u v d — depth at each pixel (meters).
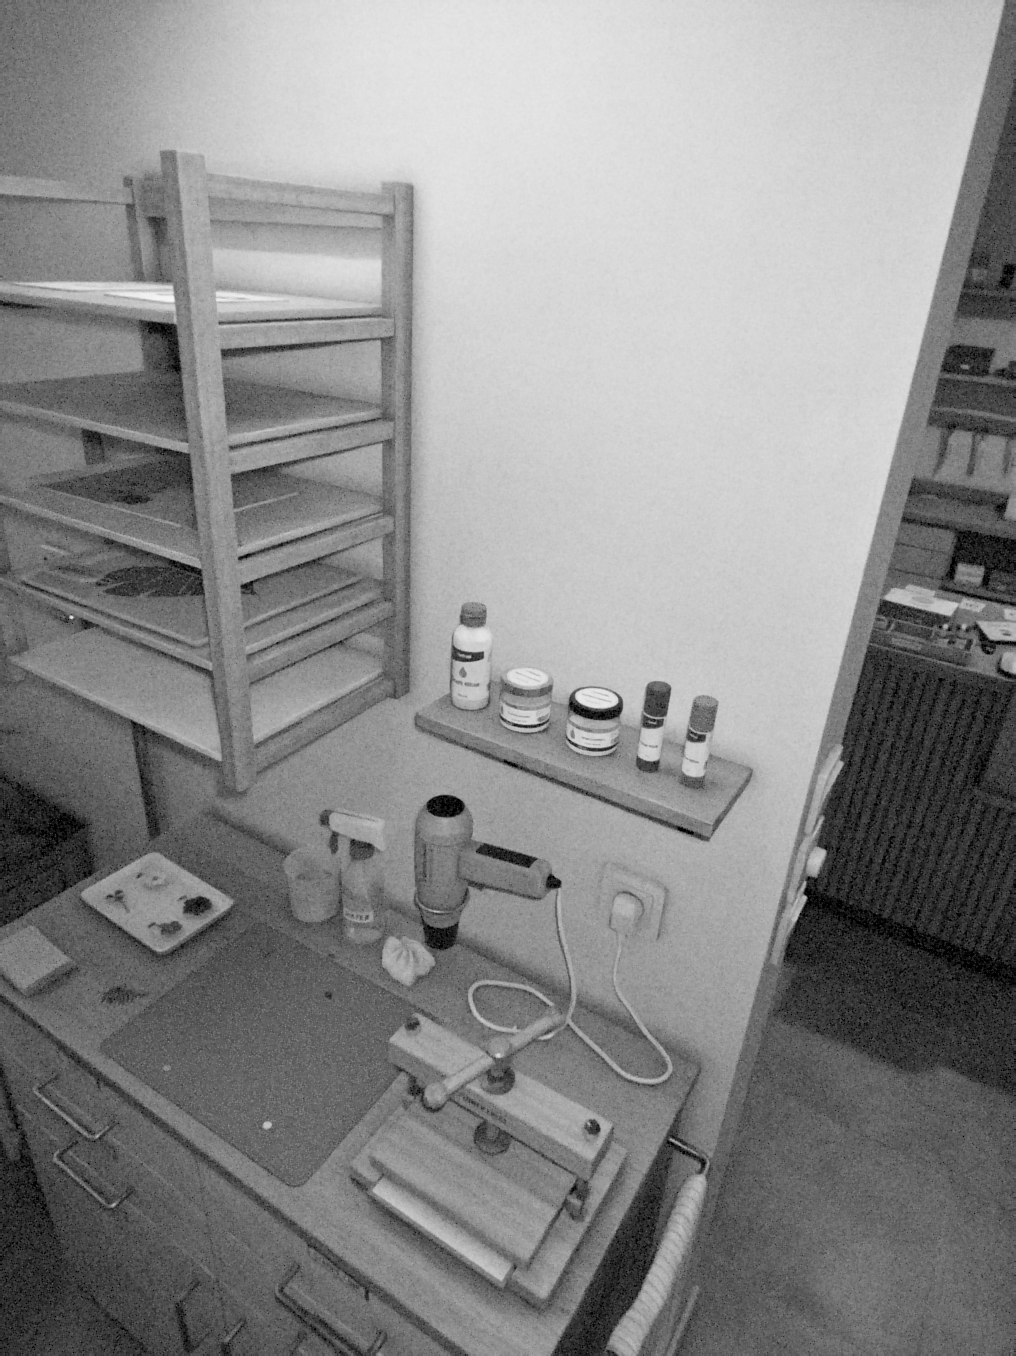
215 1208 1.046
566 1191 0.885
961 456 3.783
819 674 0.850
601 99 0.767
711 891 1.014
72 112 1.114
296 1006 1.149
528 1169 0.904
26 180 0.959
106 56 1.050
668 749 0.950
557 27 0.765
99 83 1.072
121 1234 1.290
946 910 2.428
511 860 1.053
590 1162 0.820
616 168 0.781
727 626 0.884
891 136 0.664
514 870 1.047
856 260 0.707
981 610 2.516
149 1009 1.129
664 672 0.943
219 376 0.756
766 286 0.751
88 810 1.788
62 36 1.077
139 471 1.093
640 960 1.113
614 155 0.778
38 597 1.008
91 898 1.303
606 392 0.864
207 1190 1.038
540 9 0.767
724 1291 1.661
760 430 0.797
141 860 1.374
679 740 0.963
